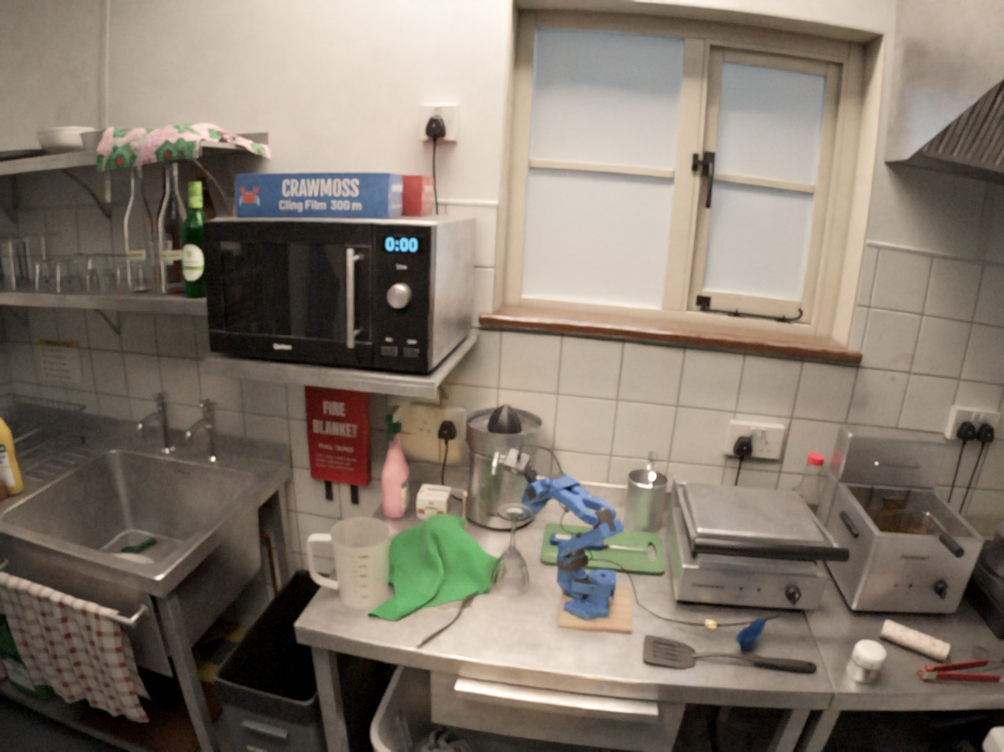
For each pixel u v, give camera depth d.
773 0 1.175
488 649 1.049
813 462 1.383
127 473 1.723
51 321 1.743
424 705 1.607
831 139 1.364
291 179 1.125
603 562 1.313
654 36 1.365
